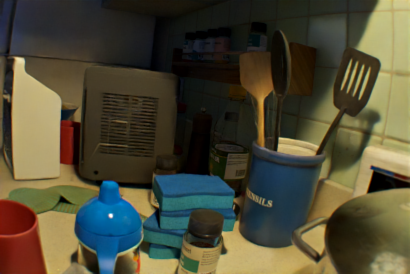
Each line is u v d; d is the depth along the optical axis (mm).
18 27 1045
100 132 609
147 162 584
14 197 434
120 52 1243
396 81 373
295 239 200
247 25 772
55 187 524
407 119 347
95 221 265
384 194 180
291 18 618
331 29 512
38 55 1097
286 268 338
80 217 274
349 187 441
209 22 966
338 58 496
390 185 284
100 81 552
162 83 575
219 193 372
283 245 396
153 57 1476
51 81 1133
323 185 479
